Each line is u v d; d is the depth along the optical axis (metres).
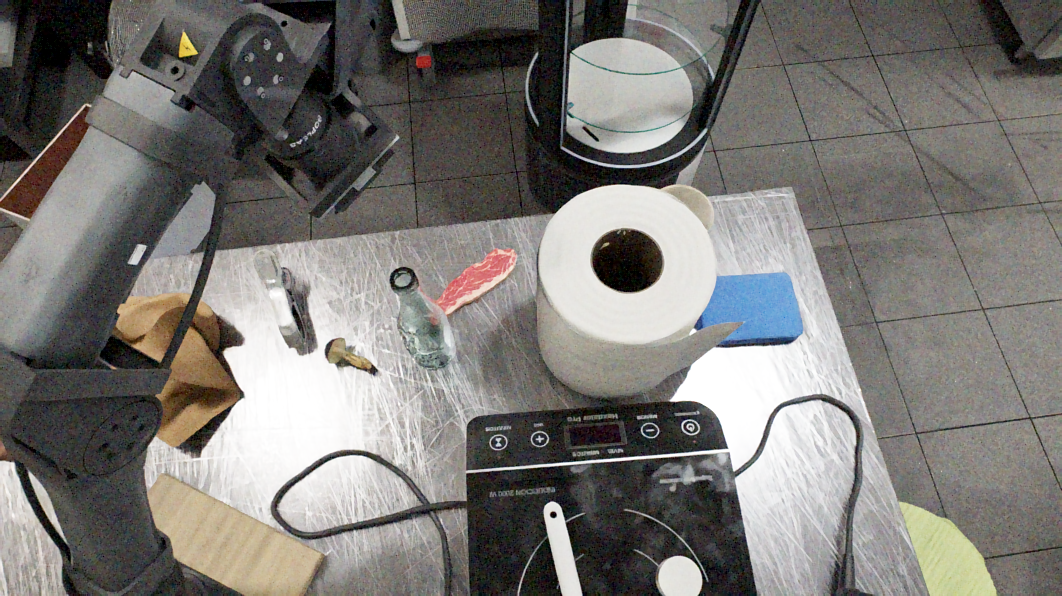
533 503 0.701
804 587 0.726
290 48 0.412
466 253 0.891
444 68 2.123
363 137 0.570
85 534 0.485
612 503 0.701
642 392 0.807
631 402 0.809
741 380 0.821
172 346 0.429
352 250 0.891
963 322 1.778
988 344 1.753
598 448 0.730
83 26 1.897
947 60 2.150
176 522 0.733
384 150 0.573
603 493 0.705
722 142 2.013
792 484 0.771
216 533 0.729
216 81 0.384
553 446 0.733
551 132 1.523
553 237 0.674
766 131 2.030
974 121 2.051
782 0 2.253
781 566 0.735
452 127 2.029
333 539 0.743
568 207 0.689
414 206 1.914
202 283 0.429
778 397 0.813
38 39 1.965
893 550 0.742
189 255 0.887
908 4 2.249
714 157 1.990
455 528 0.749
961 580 1.183
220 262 0.883
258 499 0.760
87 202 0.369
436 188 1.940
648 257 0.709
